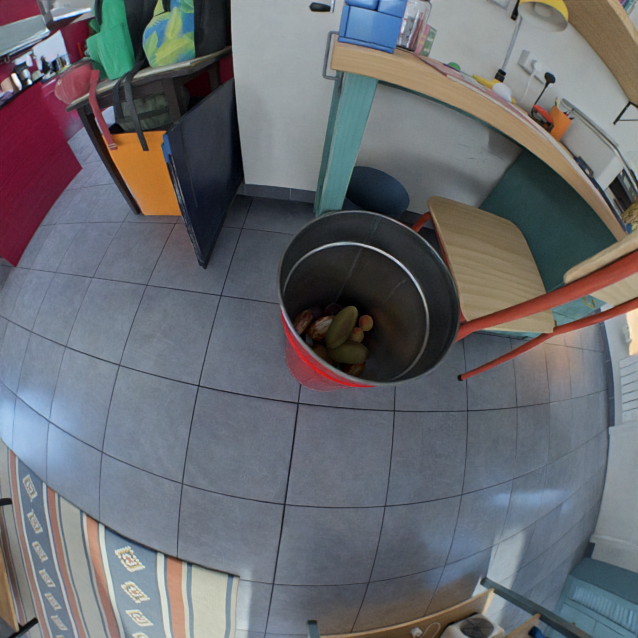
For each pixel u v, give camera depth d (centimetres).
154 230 93.7
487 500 56.4
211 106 49.5
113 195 103.4
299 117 67.9
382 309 60.9
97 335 72.6
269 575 45.8
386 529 54.3
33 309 72.7
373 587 43.5
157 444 60.9
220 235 94.2
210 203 74.4
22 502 32.7
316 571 47.3
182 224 95.8
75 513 42.1
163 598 33.5
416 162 76.4
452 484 60.4
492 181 72.3
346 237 46.3
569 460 58.2
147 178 76.5
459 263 41.2
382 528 54.6
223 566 45.8
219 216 88.5
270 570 46.7
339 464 63.5
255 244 93.3
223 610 35.4
